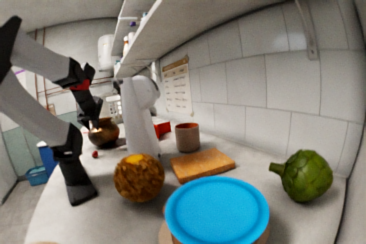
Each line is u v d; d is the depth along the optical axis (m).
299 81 0.259
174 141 0.551
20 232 0.566
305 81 0.246
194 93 0.638
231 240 0.103
